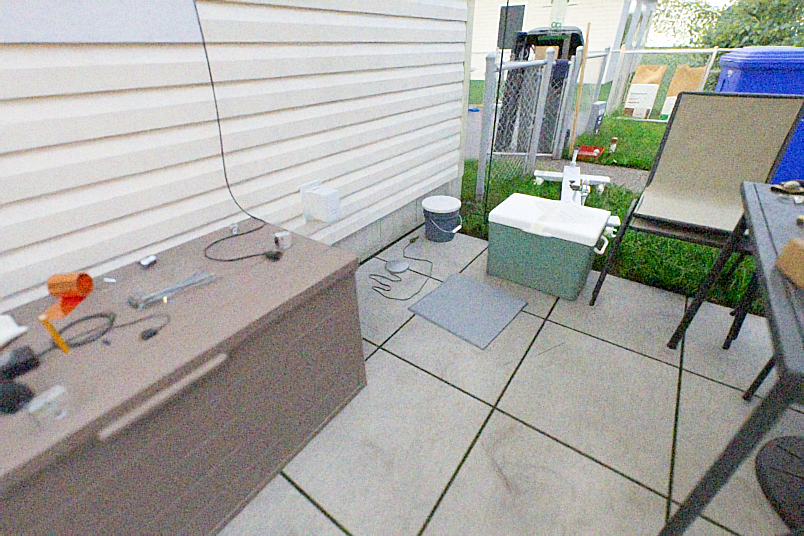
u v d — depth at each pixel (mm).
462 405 1303
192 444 816
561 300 1828
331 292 1055
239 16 1208
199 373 738
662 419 1241
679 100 1665
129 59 1009
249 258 1081
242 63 1258
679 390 1346
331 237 1885
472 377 1412
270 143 1450
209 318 841
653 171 1774
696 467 1099
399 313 1762
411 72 2024
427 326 1675
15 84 851
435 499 1034
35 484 589
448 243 2381
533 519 986
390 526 978
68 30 892
